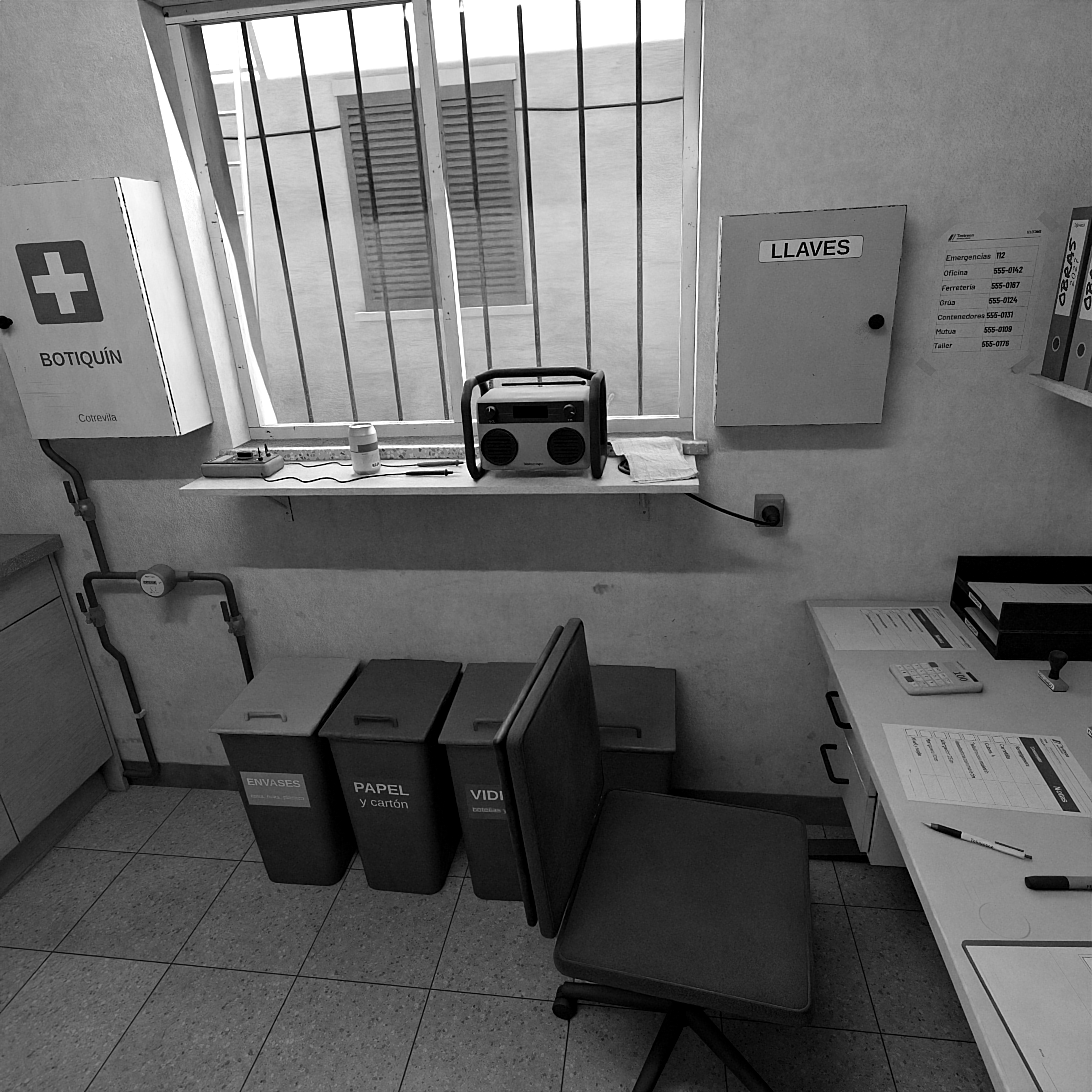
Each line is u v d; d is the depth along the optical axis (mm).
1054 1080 790
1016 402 1646
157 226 1721
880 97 1470
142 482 2041
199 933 1917
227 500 2025
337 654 2166
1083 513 1716
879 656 1601
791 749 2068
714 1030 1498
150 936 1916
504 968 1776
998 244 1536
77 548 2156
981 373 1634
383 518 1978
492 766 1770
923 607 1795
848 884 1951
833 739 1739
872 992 1671
